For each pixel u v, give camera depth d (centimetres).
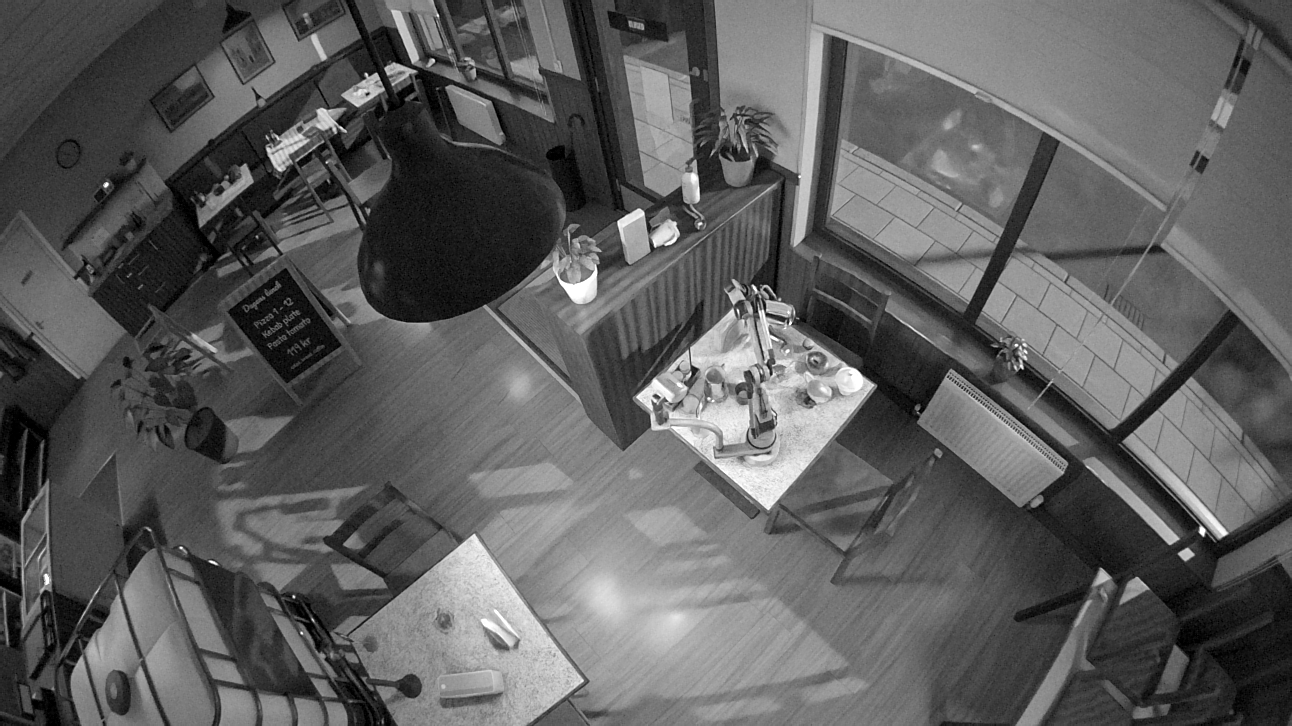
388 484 192.7
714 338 212.0
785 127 210.0
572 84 305.6
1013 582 209.9
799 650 216.1
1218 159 69.9
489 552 186.0
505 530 267.4
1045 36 96.0
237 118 425.9
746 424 198.4
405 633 172.5
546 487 277.2
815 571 234.1
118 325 430.9
